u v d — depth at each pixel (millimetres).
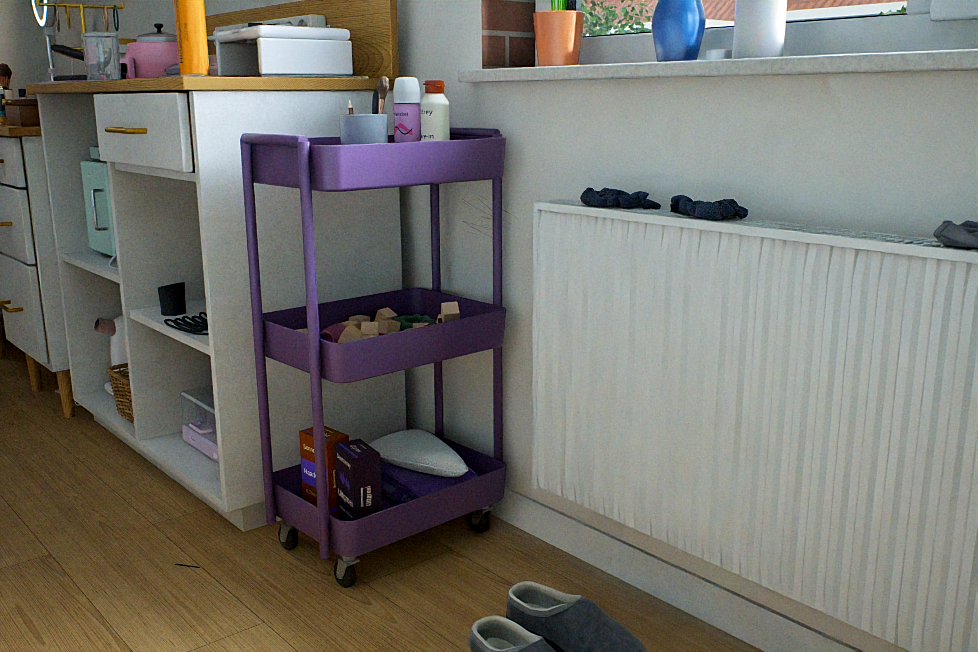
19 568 1701
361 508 1615
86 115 2339
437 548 1768
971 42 1189
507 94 1672
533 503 1802
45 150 2293
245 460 1789
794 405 1204
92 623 1521
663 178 1435
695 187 1392
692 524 1372
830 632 1339
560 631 1417
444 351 1615
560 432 1569
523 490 1820
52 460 2209
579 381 1501
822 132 1224
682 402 1352
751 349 1250
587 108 1531
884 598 1153
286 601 1584
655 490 1414
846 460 1162
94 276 2424
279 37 1711
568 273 1481
